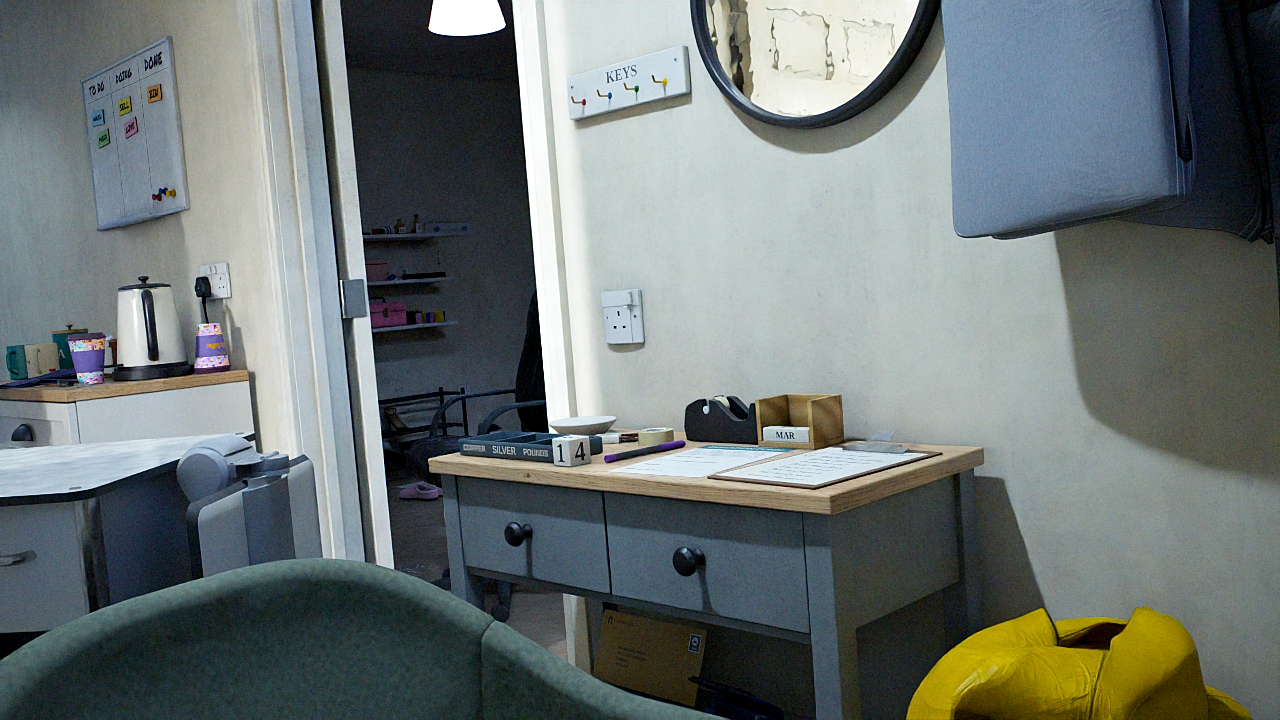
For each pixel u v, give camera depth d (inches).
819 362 62.36
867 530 49.54
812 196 61.51
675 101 67.75
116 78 124.41
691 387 69.31
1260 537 47.42
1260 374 46.75
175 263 119.53
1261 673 47.96
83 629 36.04
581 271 75.18
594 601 74.19
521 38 75.94
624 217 71.81
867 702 62.52
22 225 152.19
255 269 107.18
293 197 103.83
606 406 74.87
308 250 104.34
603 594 57.94
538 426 159.74
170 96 115.38
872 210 58.96
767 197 63.67
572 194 75.00
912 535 52.05
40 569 44.51
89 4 128.29
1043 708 40.94
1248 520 47.68
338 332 107.12
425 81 273.01
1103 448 51.71
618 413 74.13
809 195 61.65
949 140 55.46
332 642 43.19
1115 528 51.71
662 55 67.35
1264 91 41.15
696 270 68.00
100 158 129.99
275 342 104.38
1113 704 40.28
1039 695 41.06
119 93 124.27
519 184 292.99
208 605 39.59
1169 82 41.90
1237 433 47.62
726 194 65.74
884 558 50.45
